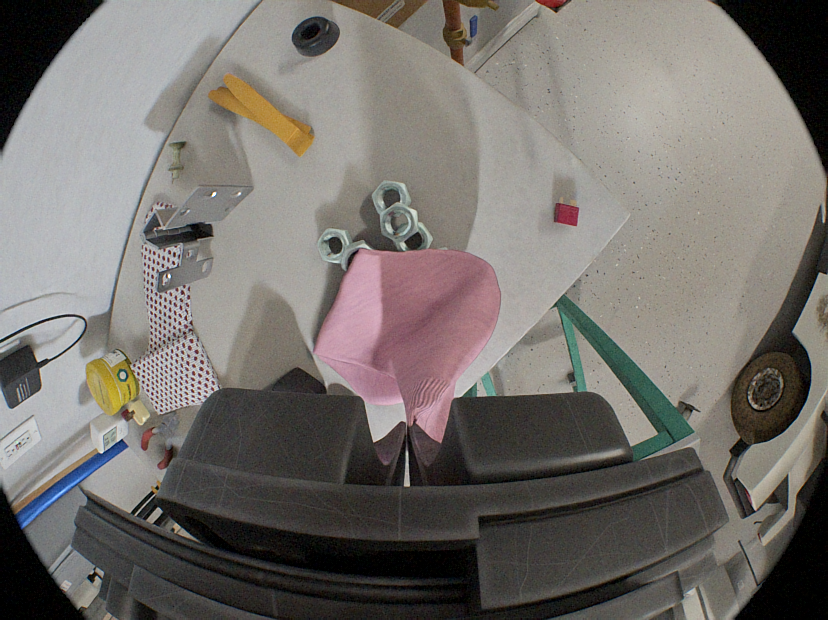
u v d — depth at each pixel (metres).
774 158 0.671
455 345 0.162
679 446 0.268
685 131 0.806
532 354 1.178
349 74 0.207
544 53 0.840
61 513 0.277
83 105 0.123
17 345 0.162
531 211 0.219
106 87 0.134
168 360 0.304
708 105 0.727
